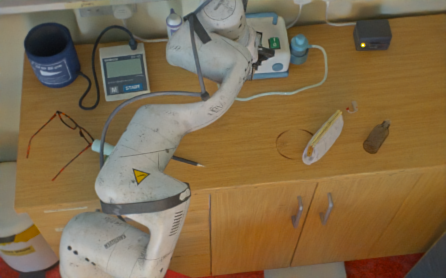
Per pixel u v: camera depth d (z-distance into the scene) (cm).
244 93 155.5
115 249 91.4
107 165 89.2
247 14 151.1
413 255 223.5
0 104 186.6
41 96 154.7
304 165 145.0
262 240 180.5
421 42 164.5
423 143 148.3
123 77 152.5
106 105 153.4
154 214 86.2
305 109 153.2
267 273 217.2
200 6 96.3
